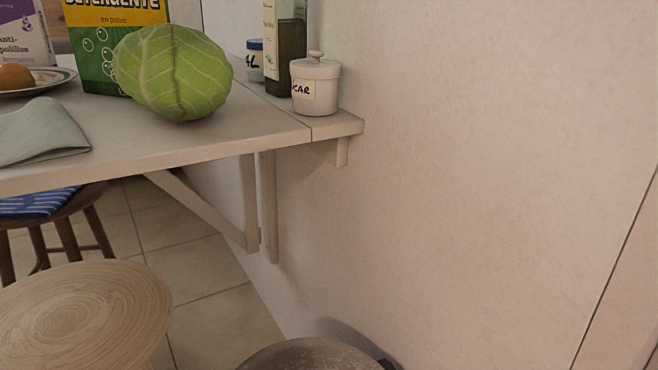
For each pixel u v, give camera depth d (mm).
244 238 1043
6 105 621
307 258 913
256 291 1351
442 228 510
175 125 560
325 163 746
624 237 327
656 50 284
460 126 451
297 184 877
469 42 418
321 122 588
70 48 1936
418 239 556
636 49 294
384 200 607
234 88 748
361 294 728
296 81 594
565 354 395
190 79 494
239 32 996
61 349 585
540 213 387
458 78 440
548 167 371
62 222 979
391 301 647
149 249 1538
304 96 595
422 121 502
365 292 714
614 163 322
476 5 402
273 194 993
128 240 1585
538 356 423
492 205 435
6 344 590
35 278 717
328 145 676
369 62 570
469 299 494
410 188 548
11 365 560
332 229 776
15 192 416
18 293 683
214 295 1329
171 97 499
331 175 735
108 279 720
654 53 285
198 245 1569
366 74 582
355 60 598
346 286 773
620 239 330
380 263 652
